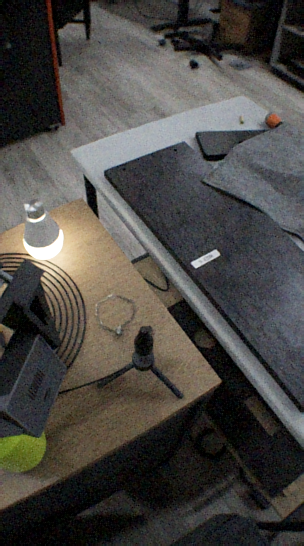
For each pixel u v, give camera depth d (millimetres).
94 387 486
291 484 776
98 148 791
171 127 843
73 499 686
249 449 826
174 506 1015
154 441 624
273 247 622
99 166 756
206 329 1039
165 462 1018
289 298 565
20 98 1772
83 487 620
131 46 2804
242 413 879
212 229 642
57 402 472
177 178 715
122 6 3498
